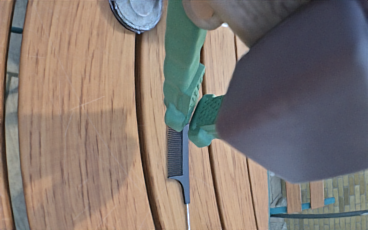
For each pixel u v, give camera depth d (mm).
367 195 1974
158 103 130
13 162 184
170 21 60
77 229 51
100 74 82
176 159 140
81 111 67
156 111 127
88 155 68
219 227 176
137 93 118
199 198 157
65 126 57
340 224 2019
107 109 85
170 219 118
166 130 135
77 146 62
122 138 93
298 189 678
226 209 195
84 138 67
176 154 138
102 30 84
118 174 85
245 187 247
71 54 63
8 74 191
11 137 187
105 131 82
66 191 51
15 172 184
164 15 143
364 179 2023
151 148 117
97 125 77
